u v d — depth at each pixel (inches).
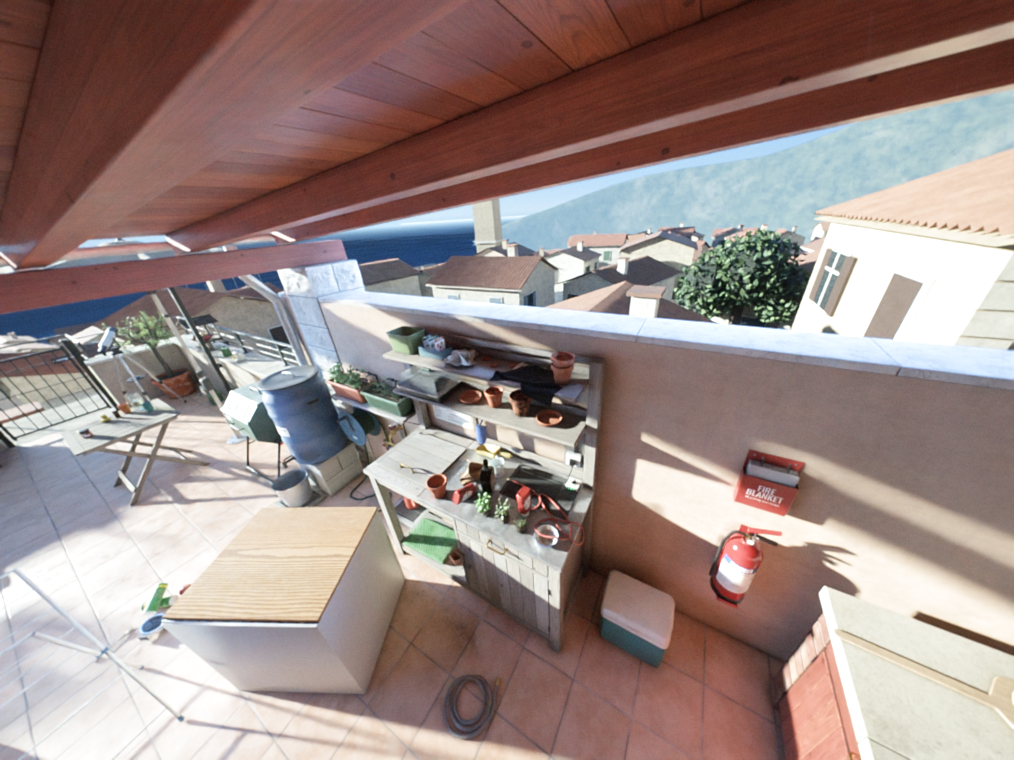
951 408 39.02
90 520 116.44
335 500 118.24
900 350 43.46
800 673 56.31
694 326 56.48
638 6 18.09
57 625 85.10
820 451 48.23
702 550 67.72
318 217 49.59
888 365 40.15
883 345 45.16
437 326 77.74
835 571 55.32
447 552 90.30
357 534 69.92
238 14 8.30
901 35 17.08
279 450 122.51
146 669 75.31
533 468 78.21
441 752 60.93
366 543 71.35
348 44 9.93
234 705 68.68
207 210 56.70
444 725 64.15
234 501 120.64
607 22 19.16
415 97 25.20
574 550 75.16
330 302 96.30
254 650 60.41
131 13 10.40
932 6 16.29
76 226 30.37
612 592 72.35
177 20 9.49
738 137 38.91
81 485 133.43
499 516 64.36
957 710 38.84
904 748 36.44
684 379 53.62
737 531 56.94
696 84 21.71
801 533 55.34
